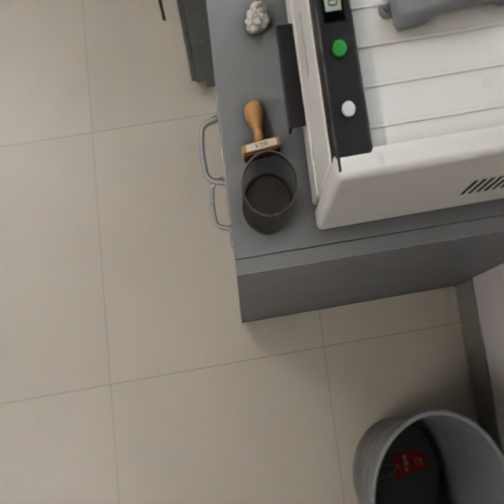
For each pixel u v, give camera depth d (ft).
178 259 5.286
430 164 2.229
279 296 3.911
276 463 5.010
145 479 4.971
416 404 5.110
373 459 4.072
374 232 2.964
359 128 2.240
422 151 2.225
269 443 5.036
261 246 2.943
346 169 2.214
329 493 4.977
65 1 5.683
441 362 5.173
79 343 5.149
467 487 4.450
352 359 5.164
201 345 5.163
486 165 2.354
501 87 2.371
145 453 5.006
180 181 5.405
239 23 3.141
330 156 2.330
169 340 5.166
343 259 2.970
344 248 2.948
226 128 3.042
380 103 2.361
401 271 3.765
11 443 5.002
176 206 5.366
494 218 2.986
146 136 5.471
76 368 5.113
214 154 5.453
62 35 5.624
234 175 3.001
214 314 5.210
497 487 3.980
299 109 2.854
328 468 5.010
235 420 5.063
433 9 2.310
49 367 5.111
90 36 5.627
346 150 2.226
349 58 2.287
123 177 5.403
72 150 5.437
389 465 5.002
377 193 2.472
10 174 5.390
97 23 5.650
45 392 5.076
